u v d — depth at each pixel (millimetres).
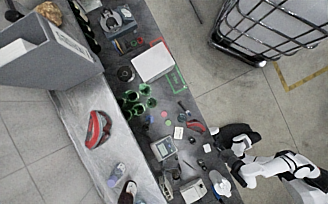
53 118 446
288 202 1946
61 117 470
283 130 1930
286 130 1931
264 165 622
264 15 1087
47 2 467
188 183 996
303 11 917
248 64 1911
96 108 500
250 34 1370
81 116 500
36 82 347
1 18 420
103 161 503
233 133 1750
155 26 995
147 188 507
